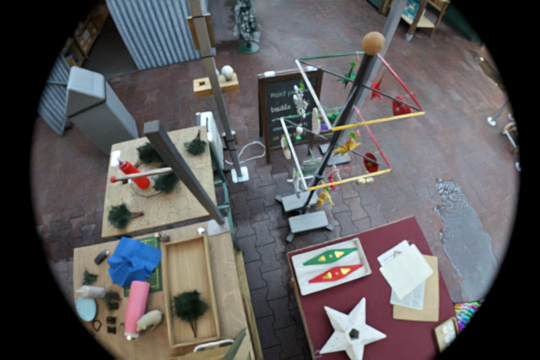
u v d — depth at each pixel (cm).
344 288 84.3
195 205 100.6
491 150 218.4
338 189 193.0
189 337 74.2
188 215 98.2
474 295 146.4
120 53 296.9
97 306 77.3
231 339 75.0
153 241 91.8
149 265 85.9
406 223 97.4
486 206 184.9
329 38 313.4
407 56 299.2
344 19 347.3
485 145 221.6
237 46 299.1
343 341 70.6
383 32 105.5
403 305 80.1
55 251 158.5
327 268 87.7
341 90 256.3
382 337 72.5
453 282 153.4
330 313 76.7
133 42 239.8
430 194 191.3
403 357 70.6
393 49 306.4
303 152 211.8
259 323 142.6
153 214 98.1
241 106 240.8
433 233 173.5
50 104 200.1
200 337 74.4
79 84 146.0
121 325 74.8
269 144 185.6
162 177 102.9
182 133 121.2
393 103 69.8
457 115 242.8
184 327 75.8
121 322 75.3
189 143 115.7
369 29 333.8
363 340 70.9
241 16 248.5
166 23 233.3
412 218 98.5
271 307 147.8
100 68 280.3
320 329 77.0
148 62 267.8
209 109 238.2
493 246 165.4
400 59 294.0
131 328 68.5
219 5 369.4
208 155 114.2
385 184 195.9
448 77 279.9
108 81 265.4
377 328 76.7
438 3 387.9
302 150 212.9
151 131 38.6
